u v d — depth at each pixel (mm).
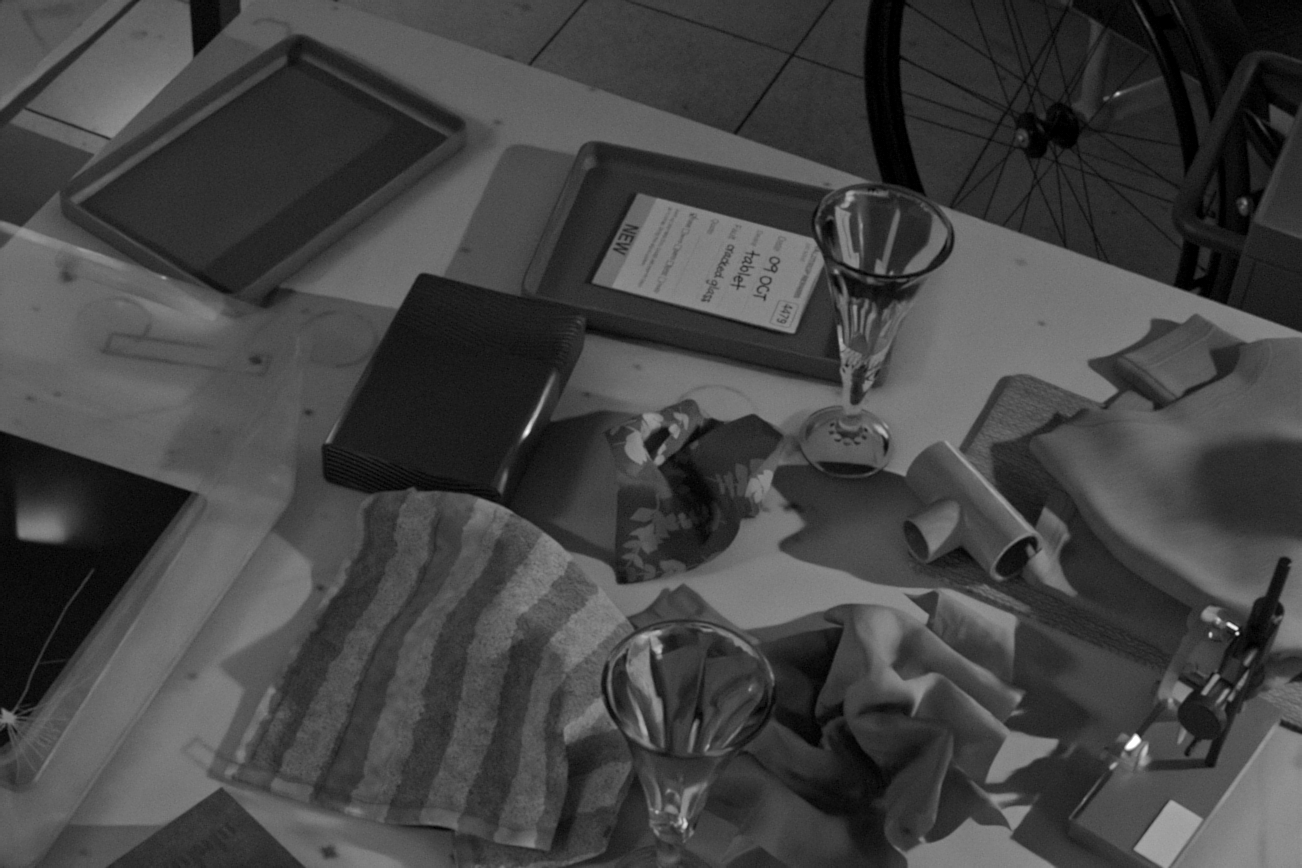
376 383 1570
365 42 1892
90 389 1603
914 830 1396
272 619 1475
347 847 1361
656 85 3196
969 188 3089
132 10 3243
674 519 1525
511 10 3294
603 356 1658
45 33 1910
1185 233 1889
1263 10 2579
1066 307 1727
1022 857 1387
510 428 1549
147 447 1569
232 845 1316
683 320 1685
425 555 1498
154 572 1479
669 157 1781
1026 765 1435
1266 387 1655
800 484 1586
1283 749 1455
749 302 1698
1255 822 1415
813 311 1700
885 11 2850
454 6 3293
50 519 1503
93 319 1650
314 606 1484
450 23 3264
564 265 1717
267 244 1712
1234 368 1679
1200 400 1648
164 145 1782
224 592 1487
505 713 1396
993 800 1415
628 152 1787
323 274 1698
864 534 1558
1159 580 1498
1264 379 1659
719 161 1816
